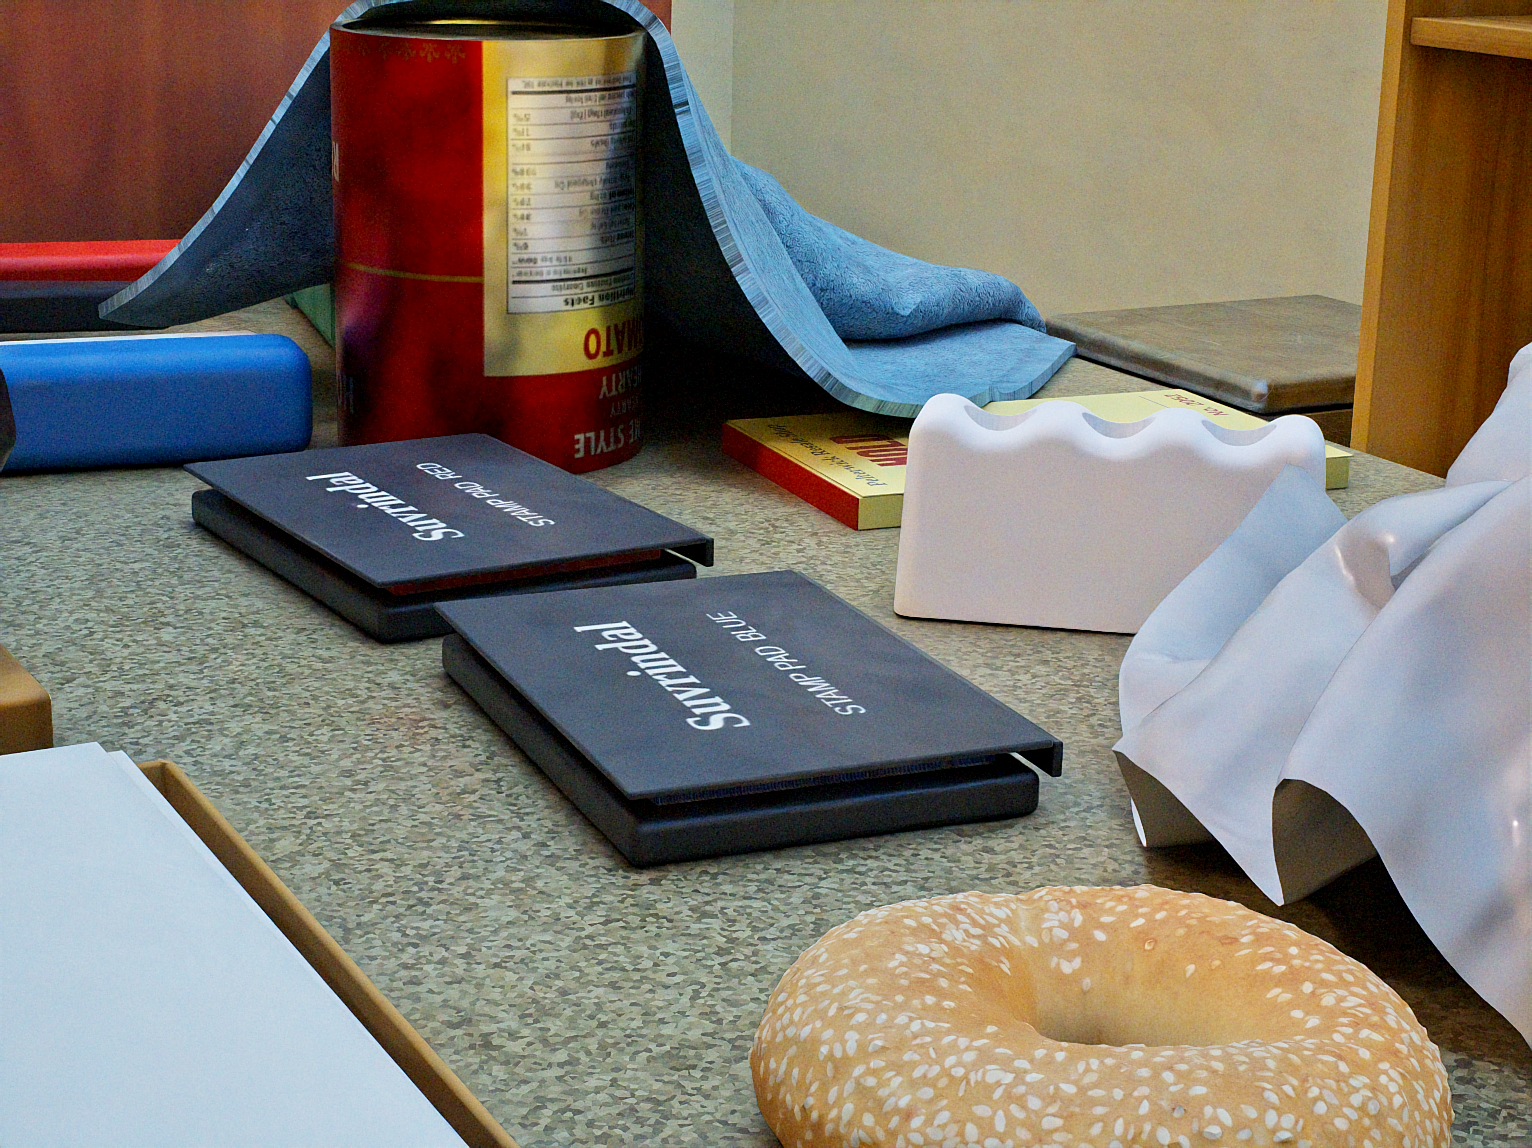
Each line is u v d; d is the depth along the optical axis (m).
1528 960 0.368
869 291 0.827
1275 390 2.026
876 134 3.142
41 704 0.454
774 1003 0.341
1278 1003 0.334
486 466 0.633
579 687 0.476
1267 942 0.346
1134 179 2.701
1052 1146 0.299
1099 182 2.755
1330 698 0.374
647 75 0.716
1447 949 0.371
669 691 0.475
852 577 0.599
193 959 0.341
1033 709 0.514
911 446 0.561
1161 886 0.430
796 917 0.414
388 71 0.655
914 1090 0.310
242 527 0.602
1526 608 0.379
